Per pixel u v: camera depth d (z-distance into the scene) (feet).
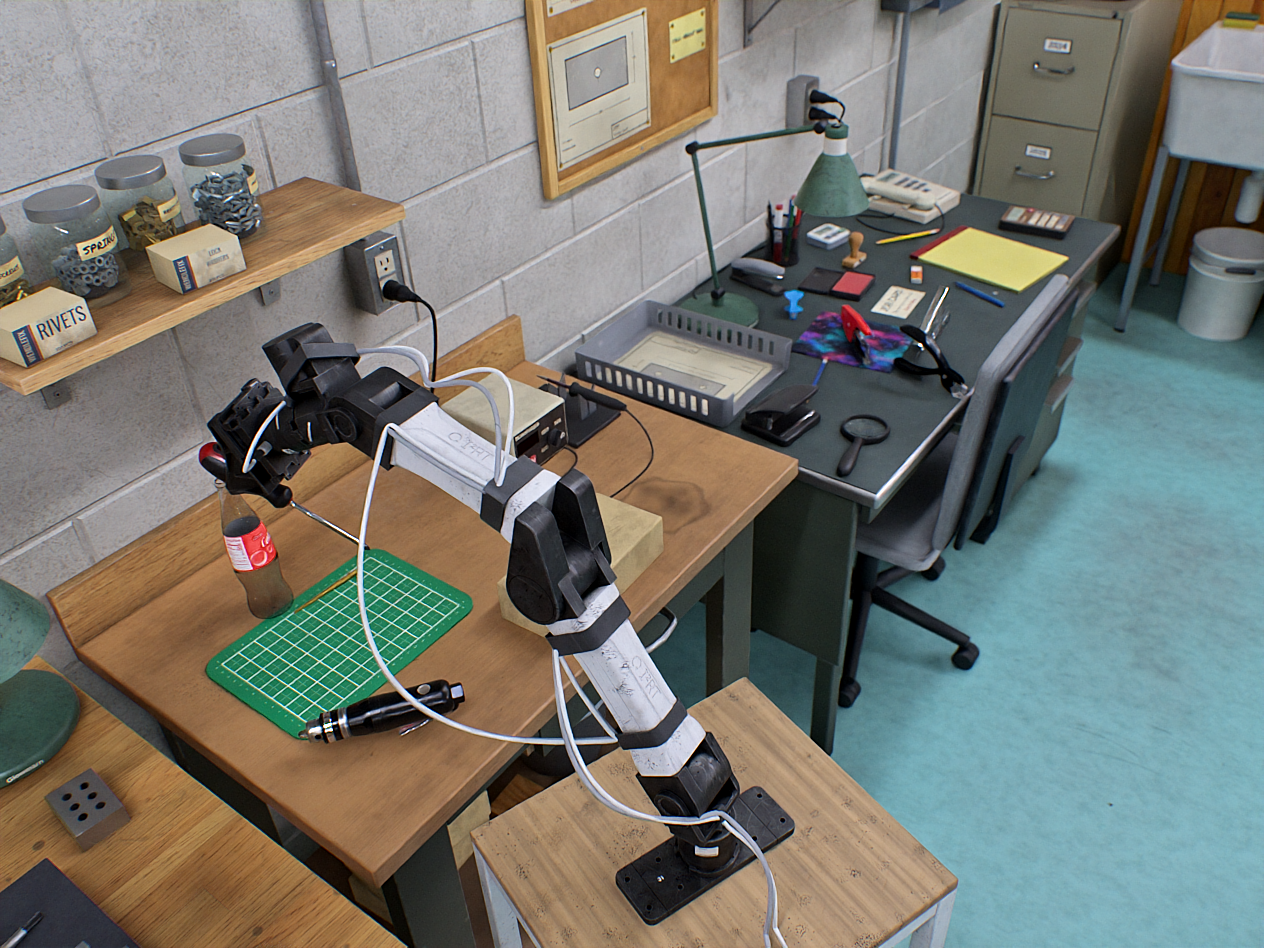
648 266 7.409
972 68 11.012
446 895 4.488
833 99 8.031
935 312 6.952
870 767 7.393
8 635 2.909
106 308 3.881
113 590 4.725
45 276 4.104
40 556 4.467
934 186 9.019
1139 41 10.707
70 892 3.333
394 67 5.117
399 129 5.255
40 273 4.085
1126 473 9.948
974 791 7.200
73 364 3.615
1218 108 10.316
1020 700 7.817
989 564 9.016
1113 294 12.771
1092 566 8.944
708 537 5.106
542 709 4.298
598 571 3.428
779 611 6.898
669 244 7.531
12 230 3.951
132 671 4.549
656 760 3.499
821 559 6.428
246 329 4.919
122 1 3.999
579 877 3.775
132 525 4.774
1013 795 7.162
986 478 6.519
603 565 3.424
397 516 5.336
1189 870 6.666
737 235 8.257
